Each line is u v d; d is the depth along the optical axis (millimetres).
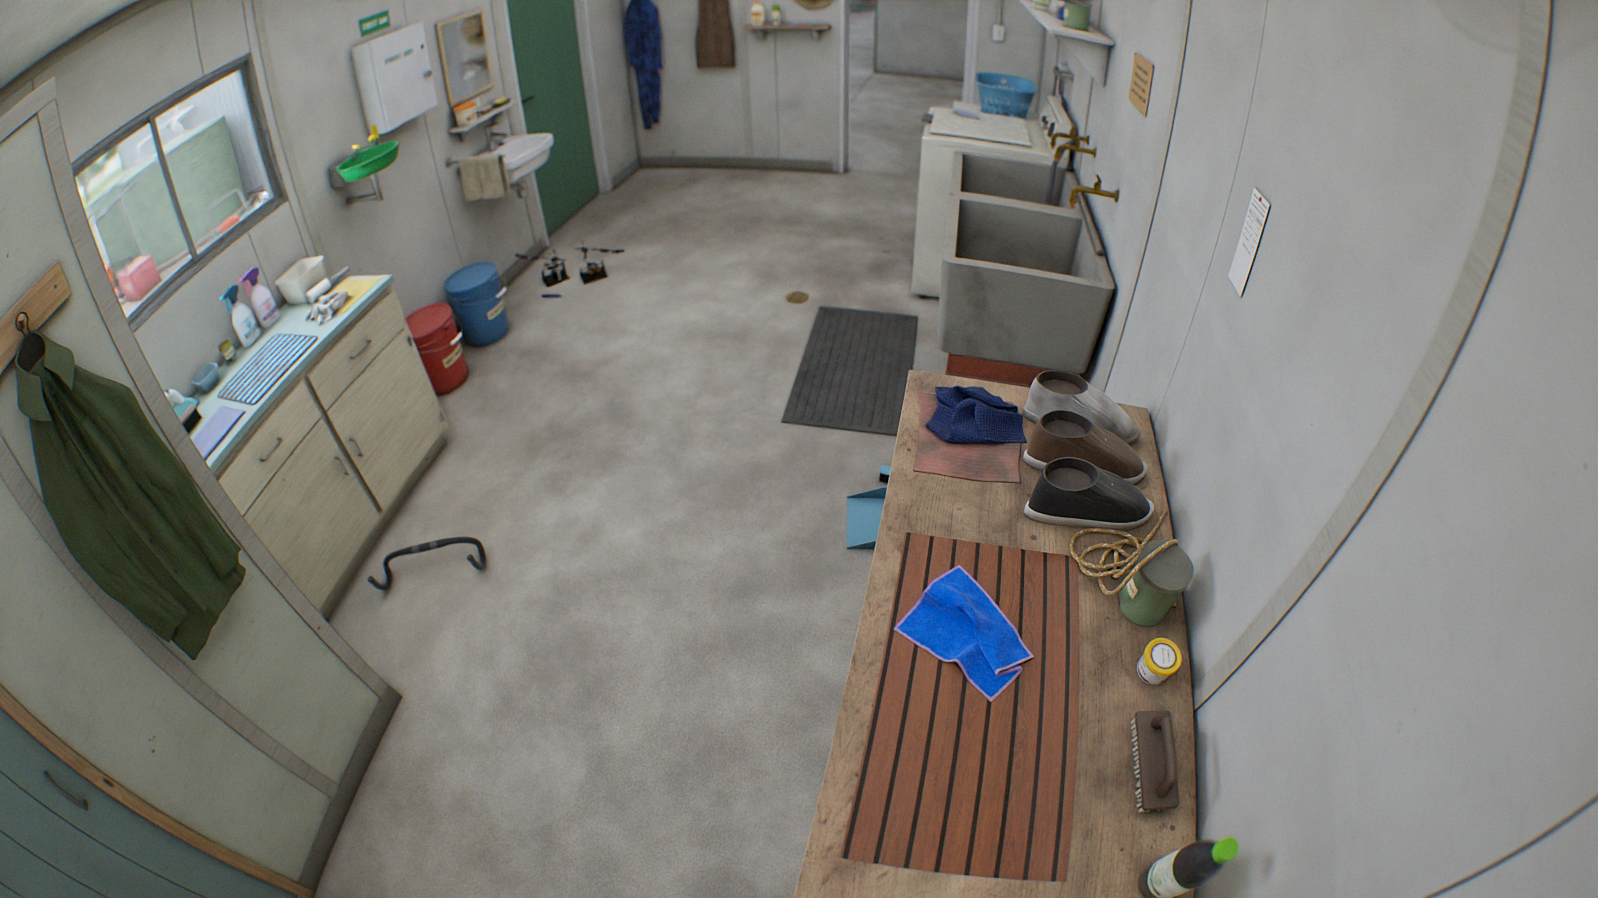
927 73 7528
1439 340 428
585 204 4526
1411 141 435
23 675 438
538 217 3838
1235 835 665
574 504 2426
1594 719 143
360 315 1974
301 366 1711
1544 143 209
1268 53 767
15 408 461
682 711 1842
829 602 2118
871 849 809
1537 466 274
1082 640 1039
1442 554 406
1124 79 1760
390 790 1564
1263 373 883
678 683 1909
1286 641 697
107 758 639
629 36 4130
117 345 725
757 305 3381
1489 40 237
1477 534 354
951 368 2236
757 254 3794
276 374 1659
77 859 433
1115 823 802
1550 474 255
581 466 2570
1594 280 182
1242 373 965
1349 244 612
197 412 1509
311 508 1834
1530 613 258
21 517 486
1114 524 1192
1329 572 625
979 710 961
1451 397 412
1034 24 3588
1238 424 967
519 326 3338
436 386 2886
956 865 784
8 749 336
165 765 821
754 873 1491
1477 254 348
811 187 4556
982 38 3764
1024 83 3415
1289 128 744
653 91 4448
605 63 4089
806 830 1582
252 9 1328
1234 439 978
